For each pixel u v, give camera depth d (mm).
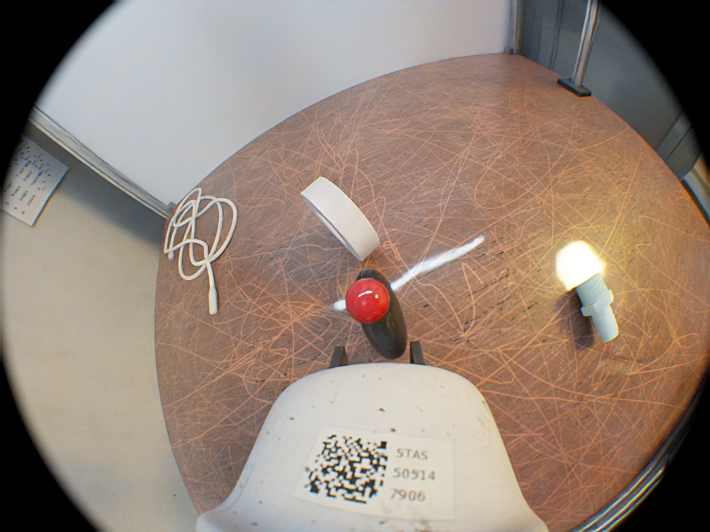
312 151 271
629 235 111
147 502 130
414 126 235
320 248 209
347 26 213
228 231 267
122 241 365
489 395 126
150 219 485
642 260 98
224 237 266
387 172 219
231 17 135
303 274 205
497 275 153
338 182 233
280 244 227
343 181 232
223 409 181
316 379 58
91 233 265
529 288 141
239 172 318
